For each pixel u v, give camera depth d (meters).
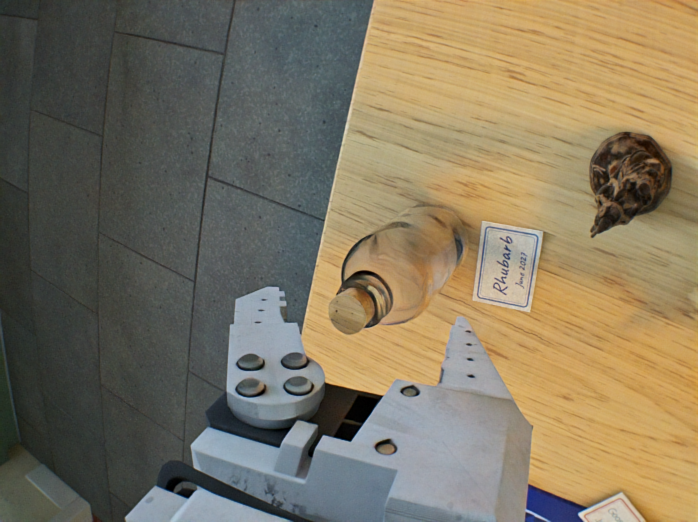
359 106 0.275
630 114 0.220
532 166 0.247
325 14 1.064
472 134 0.255
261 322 0.163
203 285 1.425
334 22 1.062
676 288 0.231
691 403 0.241
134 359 1.663
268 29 1.129
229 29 1.175
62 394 1.968
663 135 0.216
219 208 1.326
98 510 2.169
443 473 0.094
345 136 0.284
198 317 1.469
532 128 0.241
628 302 0.244
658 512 0.263
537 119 0.239
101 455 1.972
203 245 1.384
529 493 0.292
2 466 2.207
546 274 0.258
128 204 1.469
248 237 1.312
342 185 0.293
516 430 0.109
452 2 0.239
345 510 0.093
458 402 0.115
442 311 0.288
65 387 1.938
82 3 1.348
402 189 0.278
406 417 0.110
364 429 0.105
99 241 1.575
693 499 0.252
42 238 1.720
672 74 0.206
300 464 0.100
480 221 0.265
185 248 1.416
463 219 0.269
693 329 0.232
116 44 1.330
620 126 0.223
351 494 0.094
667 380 0.244
